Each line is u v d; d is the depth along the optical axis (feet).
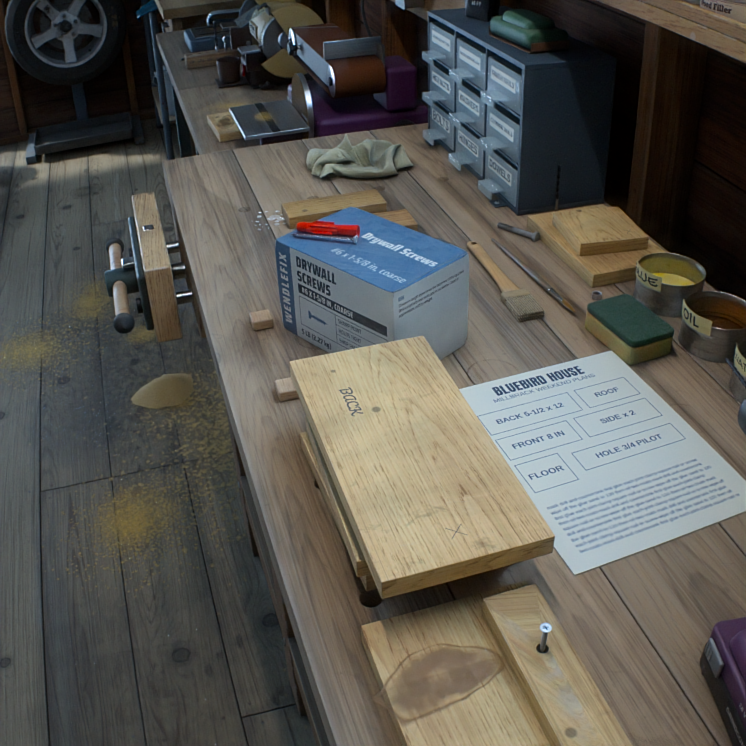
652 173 4.049
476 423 2.549
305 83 5.558
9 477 7.259
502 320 3.482
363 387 2.709
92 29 13.008
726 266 4.017
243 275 3.847
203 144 6.197
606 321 3.262
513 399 3.046
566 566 2.411
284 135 5.794
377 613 2.299
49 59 13.028
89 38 14.163
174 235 11.018
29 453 7.523
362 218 3.384
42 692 5.460
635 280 3.728
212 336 3.444
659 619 2.237
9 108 14.384
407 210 4.207
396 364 2.806
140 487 7.143
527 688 1.965
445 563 2.107
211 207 4.464
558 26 5.056
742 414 1.917
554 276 3.768
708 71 3.813
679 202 4.192
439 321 3.151
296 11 6.722
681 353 3.260
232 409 3.052
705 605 2.265
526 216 4.271
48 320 9.393
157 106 13.176
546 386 3.103
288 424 2.974
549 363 3.229
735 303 3.324
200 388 8.264
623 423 2.918
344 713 2.043
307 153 5.050
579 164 4.220
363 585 2.381
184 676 5.595
